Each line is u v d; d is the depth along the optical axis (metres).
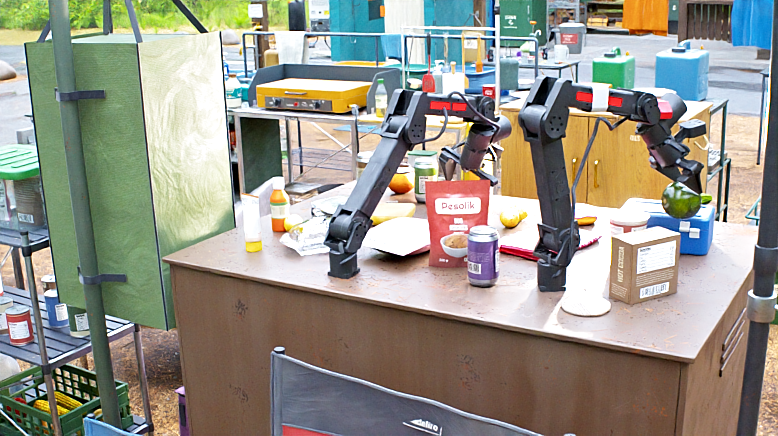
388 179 2.059
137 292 2.419
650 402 1.656
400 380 1.941
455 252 2.054
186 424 3.049
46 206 2.532
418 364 1.905
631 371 1.660
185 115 2.354
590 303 1.795
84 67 2.295
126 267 2.415
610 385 1.689
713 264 2.033
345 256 2.013
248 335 2.137
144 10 21.908
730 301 1.820
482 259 1.922
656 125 1.935
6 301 2.885
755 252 1.355
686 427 1.664
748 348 1.400
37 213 2.726
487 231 1.933
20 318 2.782
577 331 1.708
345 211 2.047
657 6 7.584
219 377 2.229
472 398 1.858
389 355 1.938
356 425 1.731
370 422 1.716
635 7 7.678
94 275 2.413
